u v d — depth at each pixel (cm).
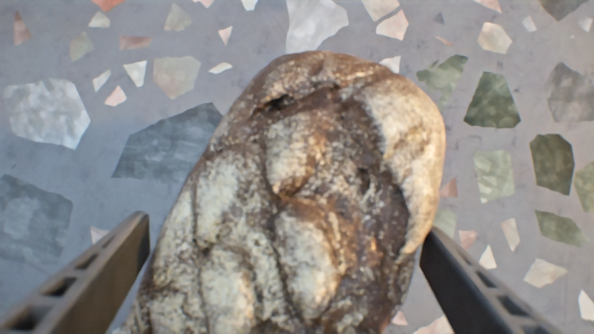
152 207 23.6
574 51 25.0
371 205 14.0
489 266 23.3
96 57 24.8
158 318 13.9
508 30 25.2
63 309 9.1
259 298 13.4
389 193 13.9
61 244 23.3
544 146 24.2
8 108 24.4
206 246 14.1
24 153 24.0
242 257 13.4
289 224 12.8
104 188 23.7
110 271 11.4
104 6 25.2
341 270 13.6
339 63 15.9
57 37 25.0
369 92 14.8
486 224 23.6
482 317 10.7
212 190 14.4
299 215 12.9
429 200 14.0
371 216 13.9
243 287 13.0
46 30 25.0
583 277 23.2
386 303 14.2
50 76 24.6
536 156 24.1
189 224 14.8
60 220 23.5
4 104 24.4
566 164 24.1
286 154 13.8
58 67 24.7
